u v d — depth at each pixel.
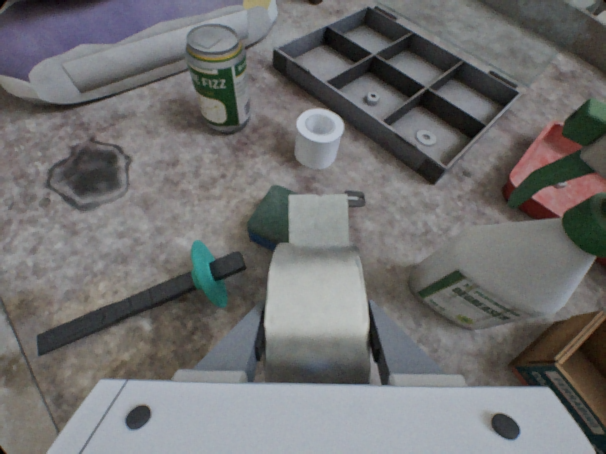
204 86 0.315
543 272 0.185
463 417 0.072
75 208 0.313
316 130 0.368
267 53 0.481
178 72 0.437
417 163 0.373
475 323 0.267
